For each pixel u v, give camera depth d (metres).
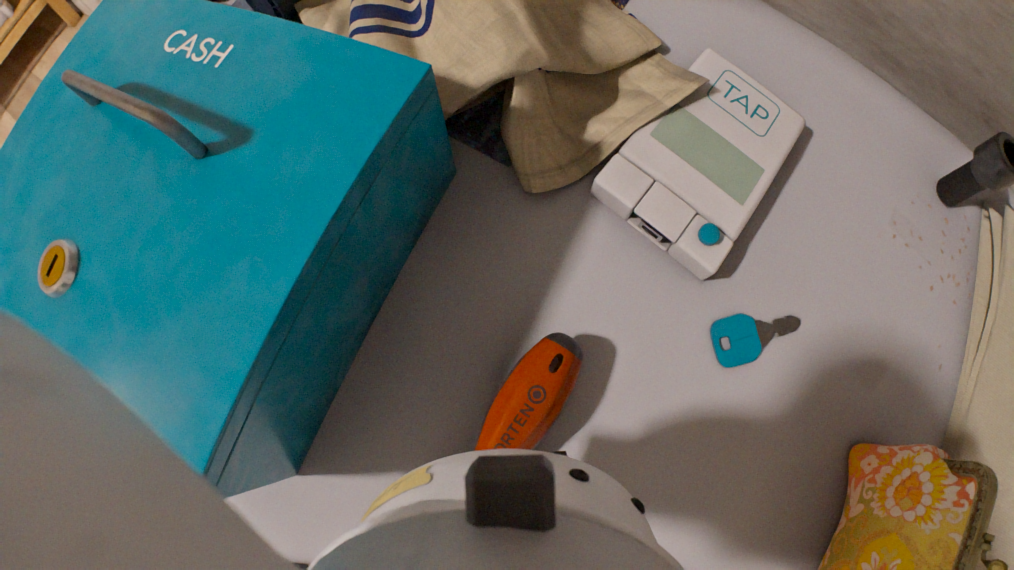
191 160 0.141
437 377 0.206
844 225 0.220
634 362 0.207
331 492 0.196
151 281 0.132
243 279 0.132
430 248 0.219
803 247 0.217
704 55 0.224
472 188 0.225
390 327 0.211
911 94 0.256
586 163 0.224
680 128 0.213
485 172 0.227
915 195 0.224
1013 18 0.155
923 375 0.201
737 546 0.188
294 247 0.134
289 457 0.180
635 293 0.213
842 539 0.171
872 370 0.203
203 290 0.131
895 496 0.151
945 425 0.195
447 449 0.200
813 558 0.184
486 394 0.205
